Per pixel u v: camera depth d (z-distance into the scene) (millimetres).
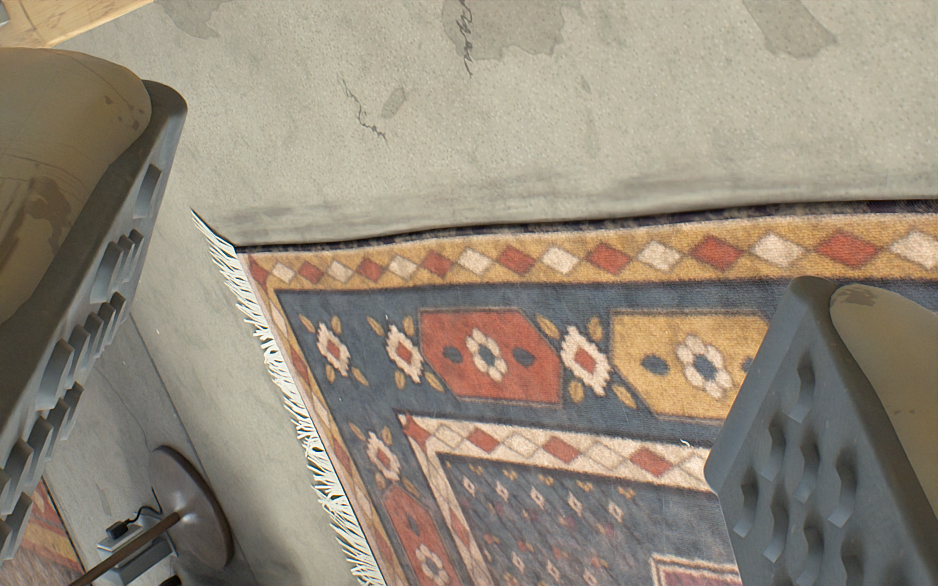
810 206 1380
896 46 1241
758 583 79
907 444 72
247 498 2744
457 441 2057
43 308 60
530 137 1669
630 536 1823
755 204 1439
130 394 3007
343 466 2368
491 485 2033
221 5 2090
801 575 73
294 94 2032
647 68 1480
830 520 72
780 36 1332
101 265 67
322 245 2132
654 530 1779
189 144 2344
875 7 1241
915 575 64
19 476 56
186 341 2671
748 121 1403
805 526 76
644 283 1611
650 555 1807
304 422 2416
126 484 3253
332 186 2052
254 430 2594
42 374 59
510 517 2028
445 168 1823
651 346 1645
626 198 1583
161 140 78
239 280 2392
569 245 1686
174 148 81
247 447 2649
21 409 56
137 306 2787
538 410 1870
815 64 1314
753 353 1521
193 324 2616
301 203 2139
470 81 1713
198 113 2277
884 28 1243
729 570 1697
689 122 1465
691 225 1516
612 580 1894
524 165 1698
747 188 1439
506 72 1656
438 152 1820
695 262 1534
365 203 2002
